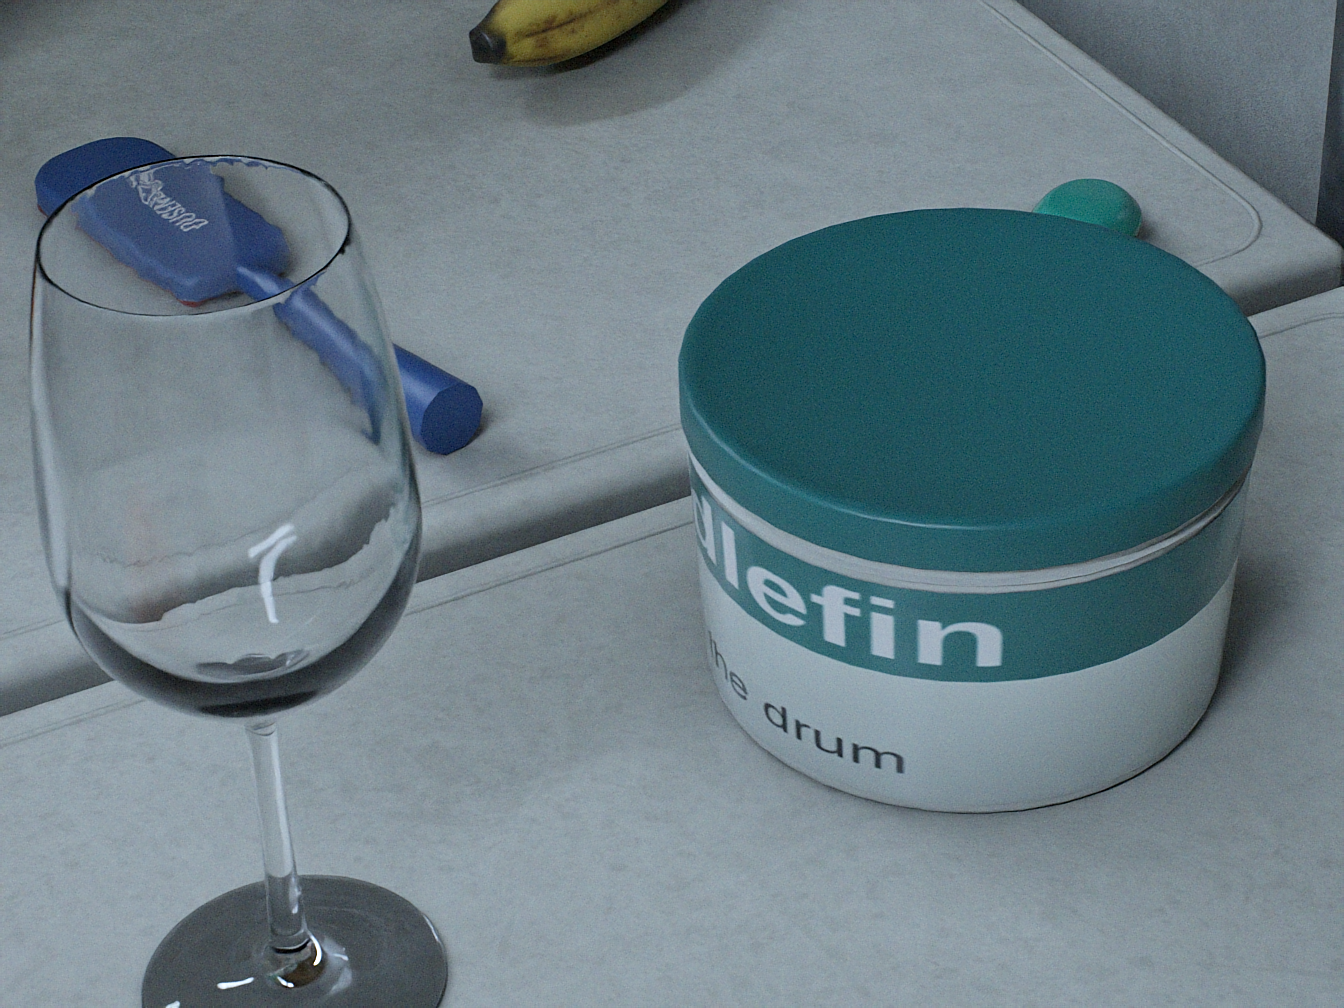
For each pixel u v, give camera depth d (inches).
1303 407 39.63
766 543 32.63
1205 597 33.33
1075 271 35.05
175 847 33.73
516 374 40.75
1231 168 44.35
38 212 44.35
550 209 44.00
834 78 46.75
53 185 43.66
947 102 46.07
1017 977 31.81
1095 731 33.28
